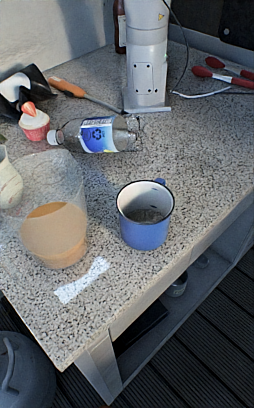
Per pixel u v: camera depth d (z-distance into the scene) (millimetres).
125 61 906
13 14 744
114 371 793
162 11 564
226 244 1283
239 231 1171
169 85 802
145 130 673
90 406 1084
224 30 868
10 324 1288
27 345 934
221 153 613
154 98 709
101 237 487
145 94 696
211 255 1363
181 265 649
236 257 1293
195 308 1279
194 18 933
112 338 586
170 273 620
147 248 459
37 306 415
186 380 1127
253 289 1355
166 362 1171
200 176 571
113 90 795
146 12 563
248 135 649
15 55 803
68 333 390
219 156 607
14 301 421
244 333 1231
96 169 594
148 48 614
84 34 915
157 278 456
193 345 1208
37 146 649
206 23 914
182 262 640
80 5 853
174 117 703
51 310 411
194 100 749
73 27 876
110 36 987
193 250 651
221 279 1360
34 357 915
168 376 1138
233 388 1106
